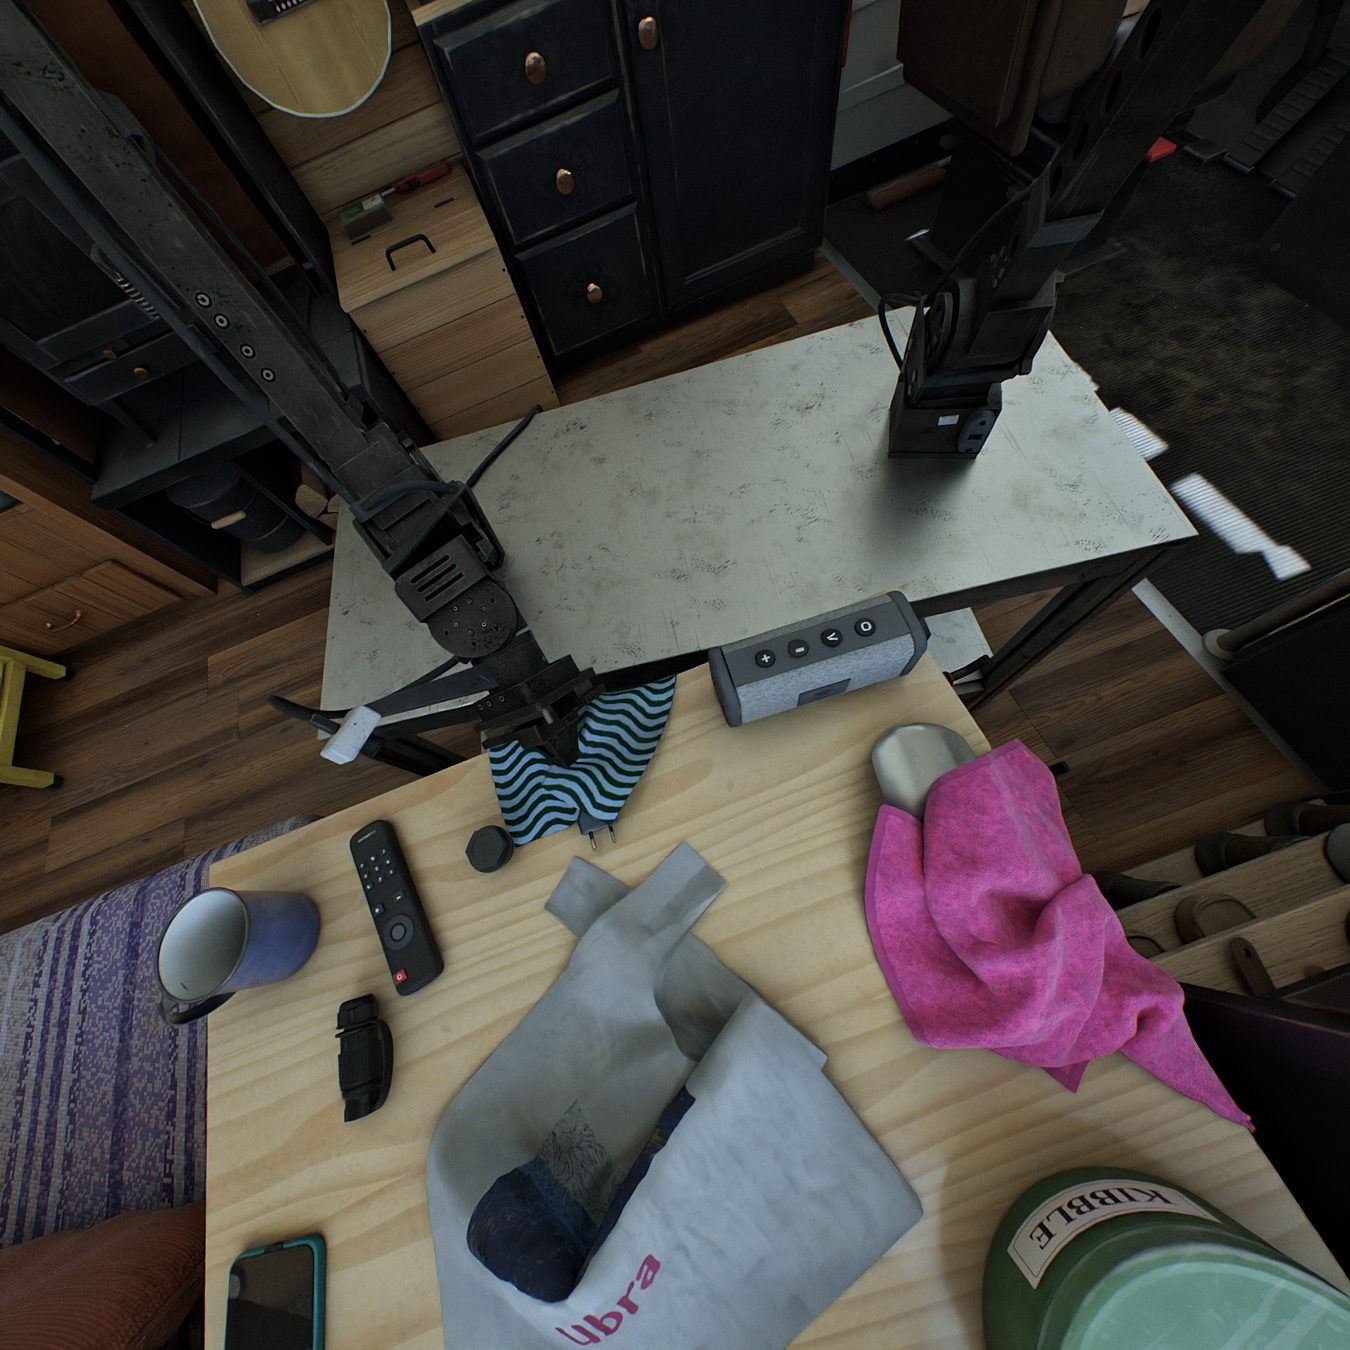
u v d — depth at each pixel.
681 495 0.649
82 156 0.276
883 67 1.411
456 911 0.464
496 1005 0.430
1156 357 1.240
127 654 1.509
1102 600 0.632
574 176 1.165
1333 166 1.113
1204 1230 0.265
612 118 1.104
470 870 0.475
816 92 1.180
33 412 1.045
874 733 0.454
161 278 0.941
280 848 0.519
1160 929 0.642
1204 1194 0.318
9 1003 0.666
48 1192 0.573
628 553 0.632
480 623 0.352
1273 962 0.461
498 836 0.454
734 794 0.457
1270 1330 0.241
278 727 1.315
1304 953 0.459
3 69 0.258
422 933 0.448
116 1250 0.454
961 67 1.020
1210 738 0.930
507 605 0.354
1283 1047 0.327
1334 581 0.781
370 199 1.229
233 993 0.455
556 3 0.947
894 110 1.503
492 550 0.394
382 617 0.666
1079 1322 0.253
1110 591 0.602
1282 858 0.646
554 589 0.632
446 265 1.148
